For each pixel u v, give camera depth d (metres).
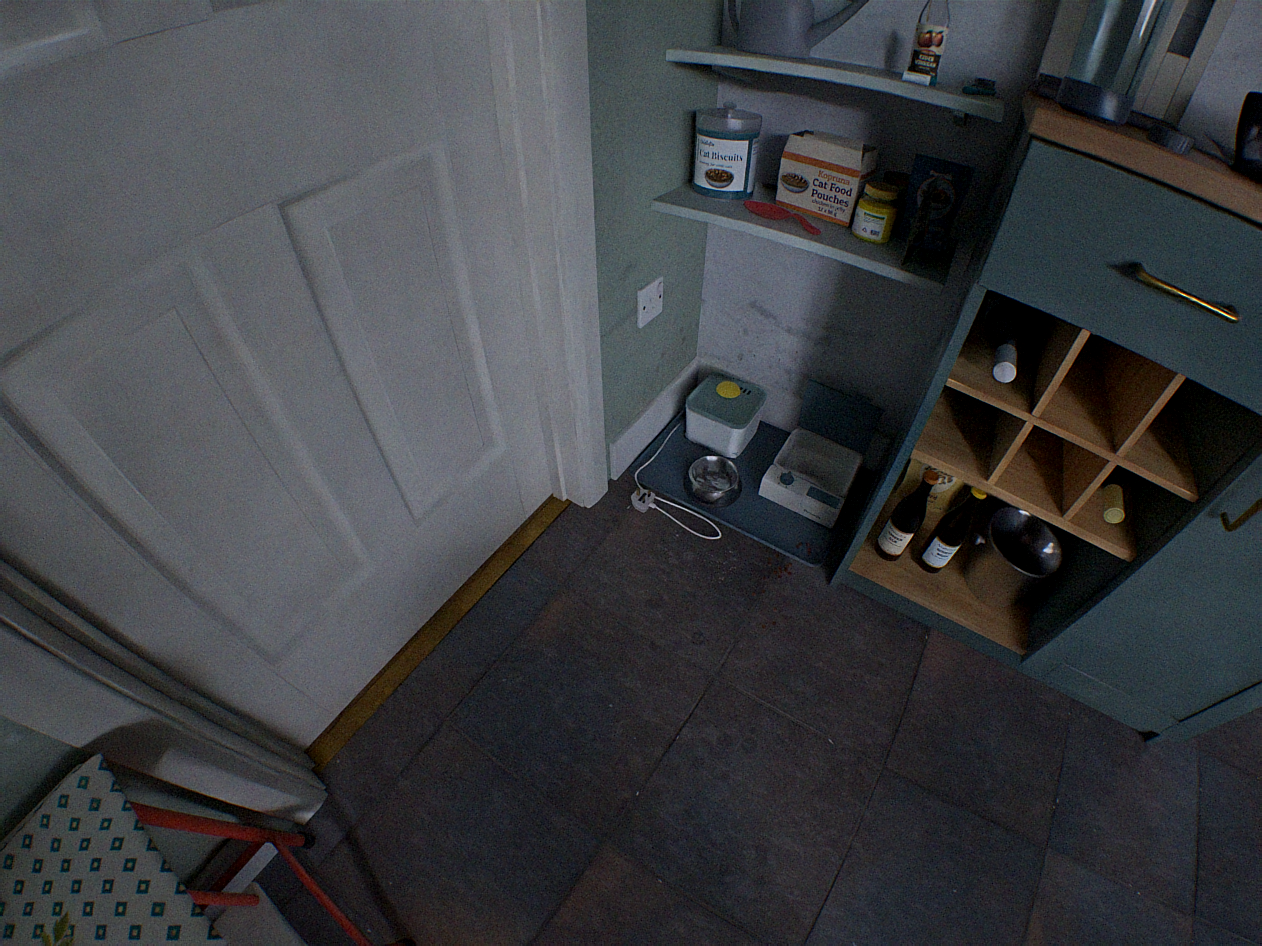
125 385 0.388
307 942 0.598
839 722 0.863
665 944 0.633
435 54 0.498
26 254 0.272
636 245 0.914
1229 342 0.376
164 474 0.455
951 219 0.744
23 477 0.325
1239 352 0.374
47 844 0.289
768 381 1.309
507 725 0.867
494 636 0.983
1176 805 0.678
